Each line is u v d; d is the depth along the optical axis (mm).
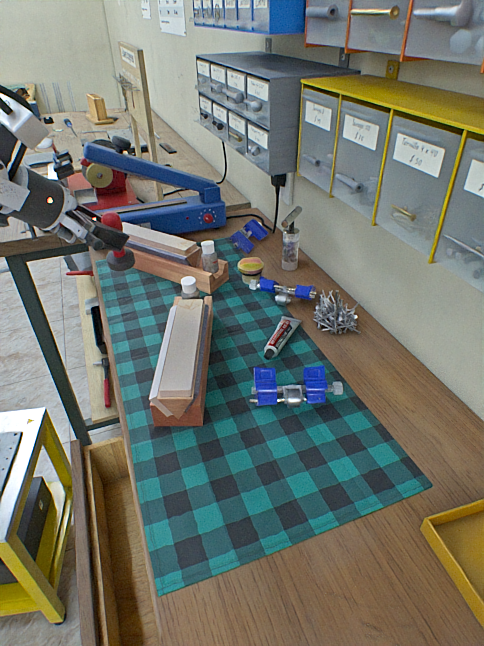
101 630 588
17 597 1092
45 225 485
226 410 595
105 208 1102
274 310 785
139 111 1096
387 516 468
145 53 2190
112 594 702
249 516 471
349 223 772
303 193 912
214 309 792
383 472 511
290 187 948
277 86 619
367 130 496
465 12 338
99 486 851
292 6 575
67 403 1420
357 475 509
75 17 3280
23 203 448
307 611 397
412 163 440
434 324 622
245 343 711
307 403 589
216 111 869
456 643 375
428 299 622
